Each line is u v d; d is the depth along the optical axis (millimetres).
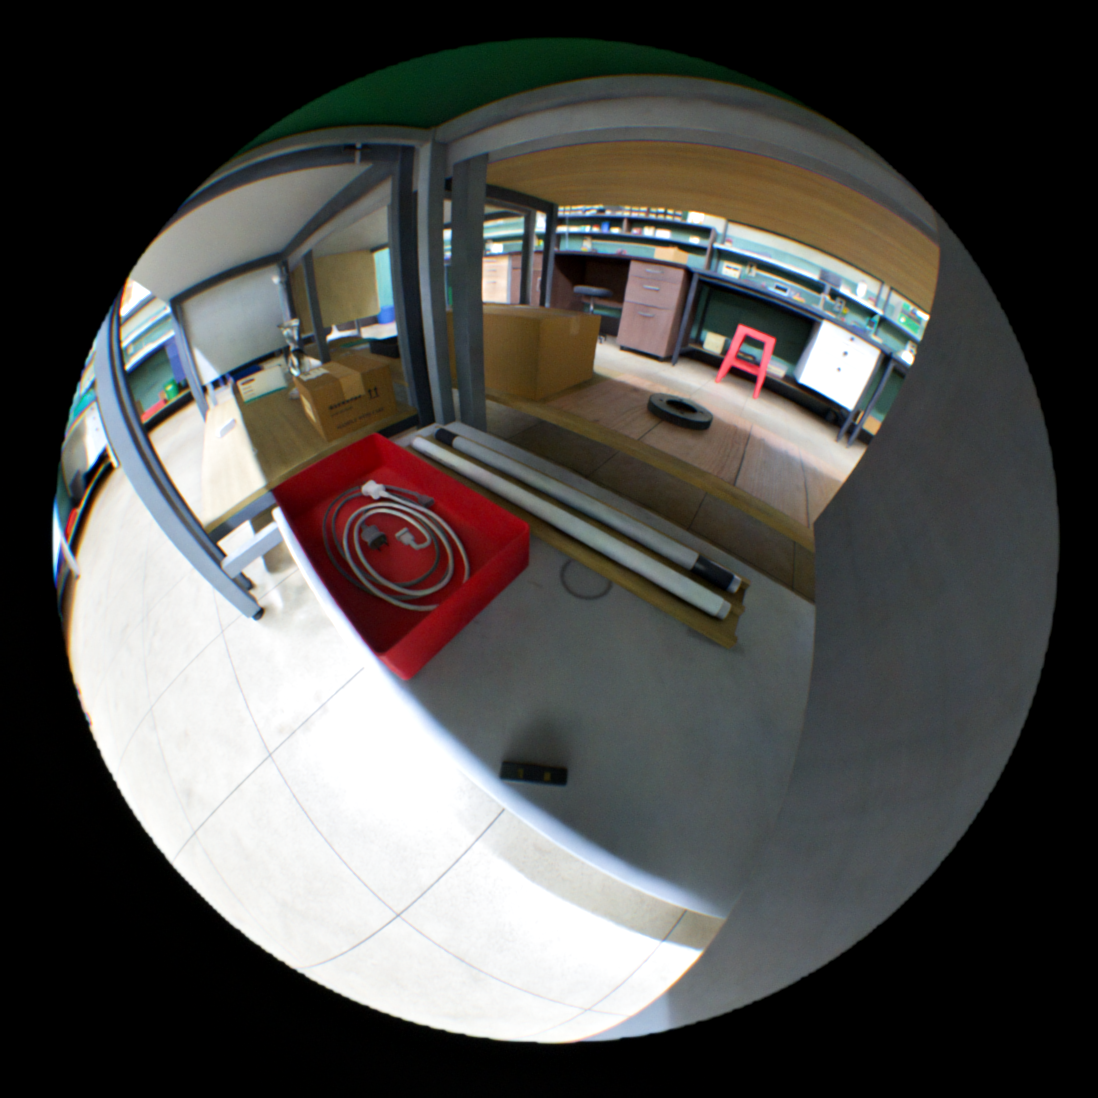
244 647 362
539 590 345
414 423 644
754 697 265
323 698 347
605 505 414
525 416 1020
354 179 274
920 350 105
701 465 546
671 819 186
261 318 780
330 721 327
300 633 409
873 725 77
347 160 160
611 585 358
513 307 714
